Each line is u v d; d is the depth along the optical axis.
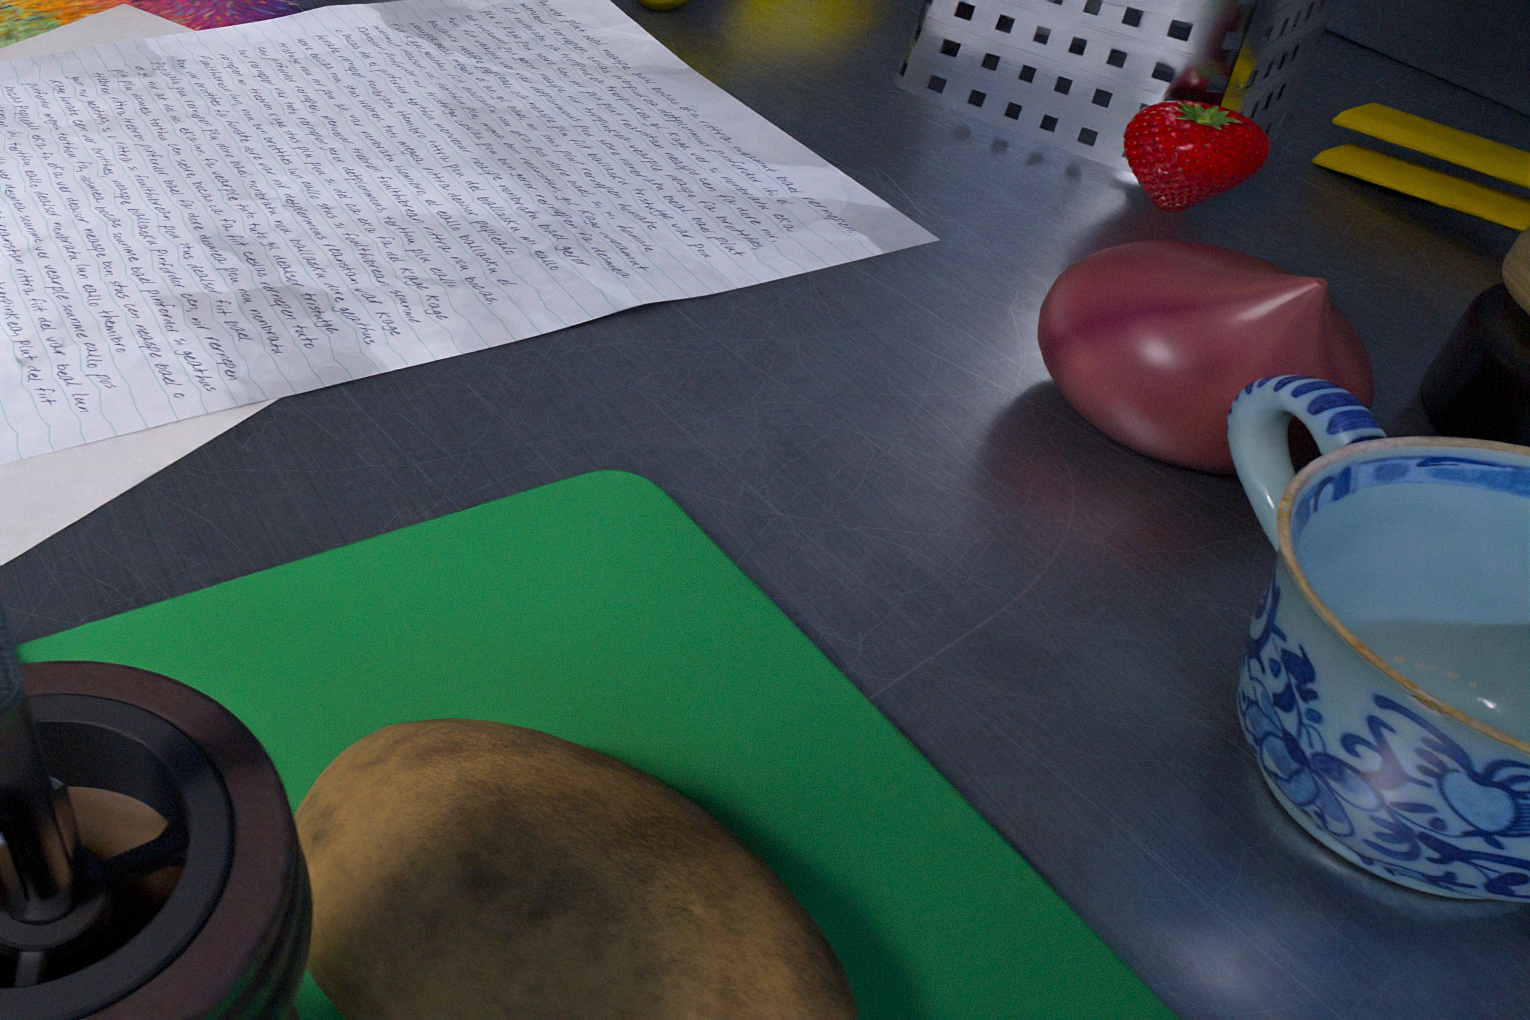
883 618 0.304
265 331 0.388
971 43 0.478
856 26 0.550
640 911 0.192
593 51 0.531
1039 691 0.288
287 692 0.275
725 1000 0.184
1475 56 0.495
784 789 0.257
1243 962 0.241
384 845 0.209
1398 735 0.223
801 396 0.365
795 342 0.384
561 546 0.307
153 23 0.554
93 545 0.324
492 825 0.205
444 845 0.205
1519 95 0.485
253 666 0.281
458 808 0.209
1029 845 0.259
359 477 0.342
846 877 0.242
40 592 0.312
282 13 0.562
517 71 0.519
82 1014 0.110
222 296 0.401
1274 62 0.439
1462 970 0.240
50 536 0.326
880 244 0.423
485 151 0.463
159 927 0.115
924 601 0.308
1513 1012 0.234
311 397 0.367
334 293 0.401
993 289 0.404
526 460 0.346
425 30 0.547
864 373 0.373
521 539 0.309
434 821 0.209
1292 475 0.292
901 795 0.255
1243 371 0.319
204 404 0.362
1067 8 0.450
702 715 0.270
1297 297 0.319
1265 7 0.417
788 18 0.556
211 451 0.350
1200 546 0.321
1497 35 0.486
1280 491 0.290
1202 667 0.293
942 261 0.416
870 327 0.390
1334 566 0.271
